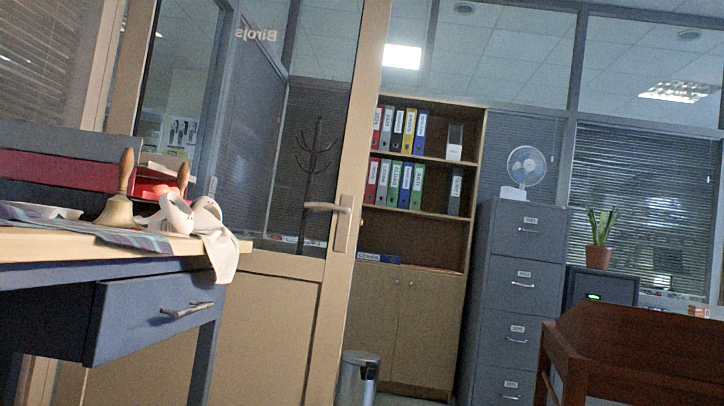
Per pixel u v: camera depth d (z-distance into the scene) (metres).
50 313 0.713
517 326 2.851
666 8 3.574
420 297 3.159
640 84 5.020
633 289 3.037
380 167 3.284
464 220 3.225
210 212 1.207
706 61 4.306
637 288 3.034
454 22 4.267
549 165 3.580
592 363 1.106
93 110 1.515
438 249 3.520
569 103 3.601
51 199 1.041
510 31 4.284
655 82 4.917
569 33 4.162
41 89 1.336
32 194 1.044
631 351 1.098
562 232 2.887
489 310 2.869
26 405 1.405
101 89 1.540
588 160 3.561
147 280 0.824
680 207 3.521
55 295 0.715
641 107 5.669
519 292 2.869
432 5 3.693
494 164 3.602
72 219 0.971
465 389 2.952
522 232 2.897
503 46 4.600
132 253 0.709
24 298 0.716
